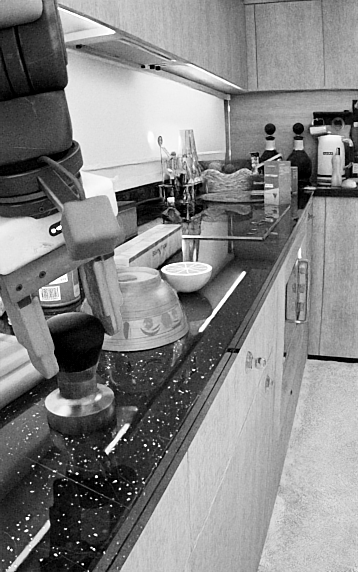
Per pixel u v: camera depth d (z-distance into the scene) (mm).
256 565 1139
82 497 303
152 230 964
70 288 693
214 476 582
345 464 1658
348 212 2202
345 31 2233
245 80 2415
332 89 2543
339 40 2258
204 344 539
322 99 2666
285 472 1649
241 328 599
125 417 399
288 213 1456
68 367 367
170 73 1881
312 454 1737
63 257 313
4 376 443
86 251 239
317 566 1224
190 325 597
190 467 474
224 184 2069
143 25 1162
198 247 1032
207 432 531
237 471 735
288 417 1609
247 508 878
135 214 1151
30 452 353
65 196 255
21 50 231
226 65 2013
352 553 1250
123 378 469
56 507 294
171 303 558
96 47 1240
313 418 1975
